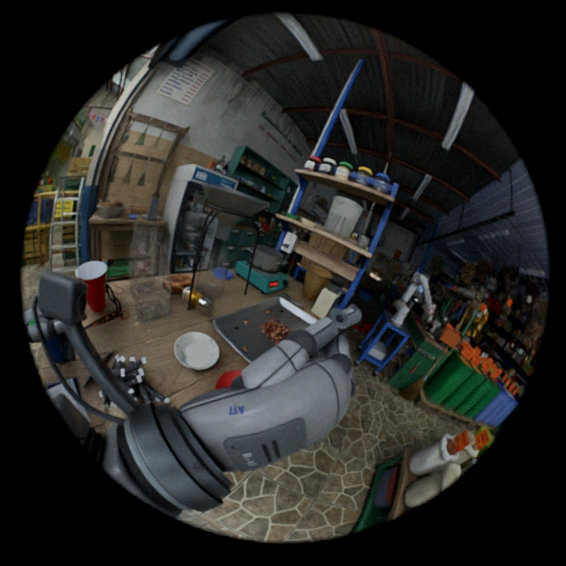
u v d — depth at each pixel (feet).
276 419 0.170
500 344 3.718
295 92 4.252
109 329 0.657
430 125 2.496
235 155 5.898
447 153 3.144
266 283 2.225
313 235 4.759
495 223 3.357
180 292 1.520
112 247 3.610
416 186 7.827
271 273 2.406
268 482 1.198
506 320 3.860
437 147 3.357
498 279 2.909
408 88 1.490
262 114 5.500
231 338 1.286
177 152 4.016
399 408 3.518
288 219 2.795
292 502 0.778
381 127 4.624
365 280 22.601
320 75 2.702
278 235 9.761
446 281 15.041
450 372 3.096
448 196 5.917
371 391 4.258
